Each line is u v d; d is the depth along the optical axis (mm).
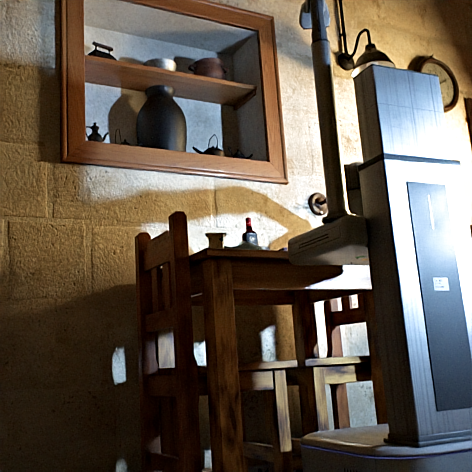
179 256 1749
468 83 3263
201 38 2675
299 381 1960
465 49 3316
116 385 2029
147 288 1991
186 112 2654
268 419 2091
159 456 1813
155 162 2257
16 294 1945
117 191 2184
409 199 1502
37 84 2134
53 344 1964
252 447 1927
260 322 2340
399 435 1409
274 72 2622
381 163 1505
